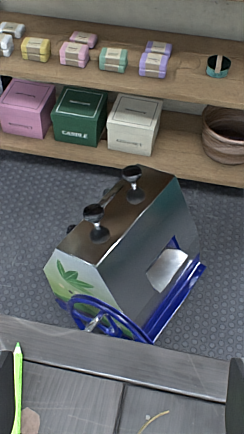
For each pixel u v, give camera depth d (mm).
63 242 1245
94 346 526
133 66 1547
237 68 1550
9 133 1860
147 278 1325
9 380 108
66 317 1541
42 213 1812
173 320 1541
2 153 2014
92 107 1752
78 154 1793
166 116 1942
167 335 1507
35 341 529
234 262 1687
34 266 1661
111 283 1216
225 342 1496
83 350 523
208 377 507
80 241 1237
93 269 1184
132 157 1788
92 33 1668
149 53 1496
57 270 1340
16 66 1535
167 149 1819
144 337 1202
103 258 1184
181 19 1641
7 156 2004
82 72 1521
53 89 1825
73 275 1292
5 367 104
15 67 1532
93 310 1385
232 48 1624
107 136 1859
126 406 487
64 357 518
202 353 1472
